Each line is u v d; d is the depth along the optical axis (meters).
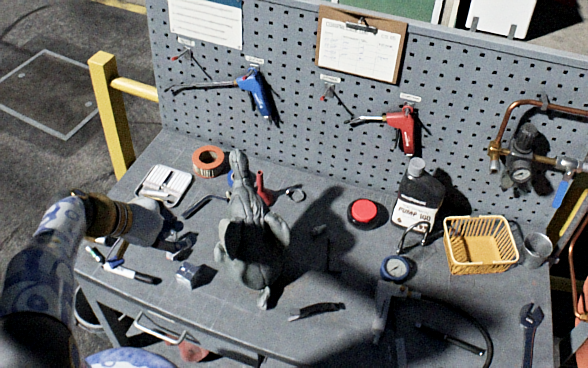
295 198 1.231
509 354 0.872
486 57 1.013
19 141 2.277
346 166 1.264
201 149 1.295
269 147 1.338
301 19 1.093
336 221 1.176
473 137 1.114
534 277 1.052
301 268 1.042
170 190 1.195
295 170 1.321
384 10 3.883
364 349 0.876
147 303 0.906
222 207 1.174
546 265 1.084
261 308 0.929
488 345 0.884
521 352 0.875
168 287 0.950
